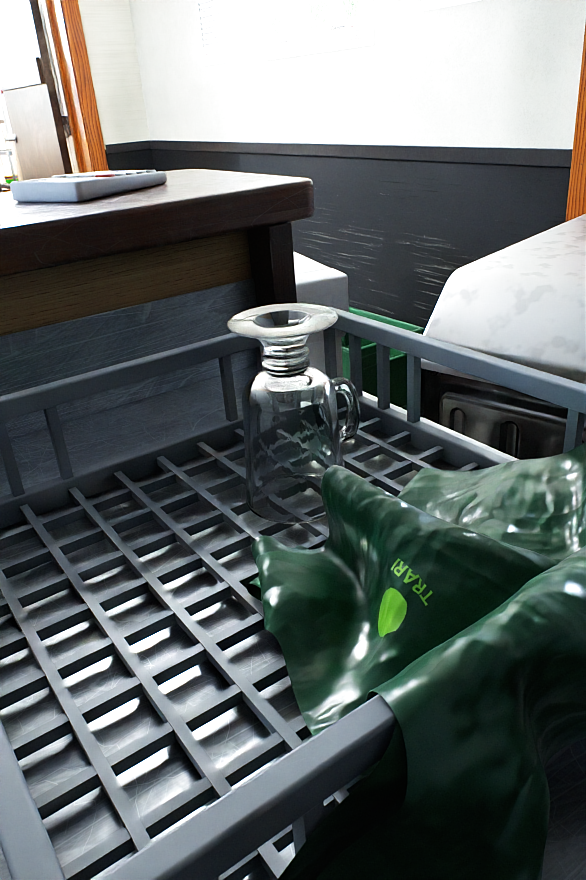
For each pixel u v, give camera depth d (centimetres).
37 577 47.2
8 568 46.2
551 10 155.6
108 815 31.0
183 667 37.6
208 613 42.7
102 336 69.4
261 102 256.1
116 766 32.0
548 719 27.1
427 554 36.3
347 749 21.6
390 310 232.9
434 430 58.0
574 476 44.9
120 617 42.9
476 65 176.0
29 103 360.9
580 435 46.4
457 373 82.8
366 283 238.9
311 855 22.4
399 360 216.3
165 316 72.6
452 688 23.5
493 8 167.2
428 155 197.5
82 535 49.0
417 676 23.6
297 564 40.0
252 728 34.7
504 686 24.1
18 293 63.9
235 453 59.1
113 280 68.6
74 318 67.7
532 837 23.4
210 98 284.0
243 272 76.8
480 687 23.8
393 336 57.7
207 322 75.8
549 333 75.8
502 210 183.2
